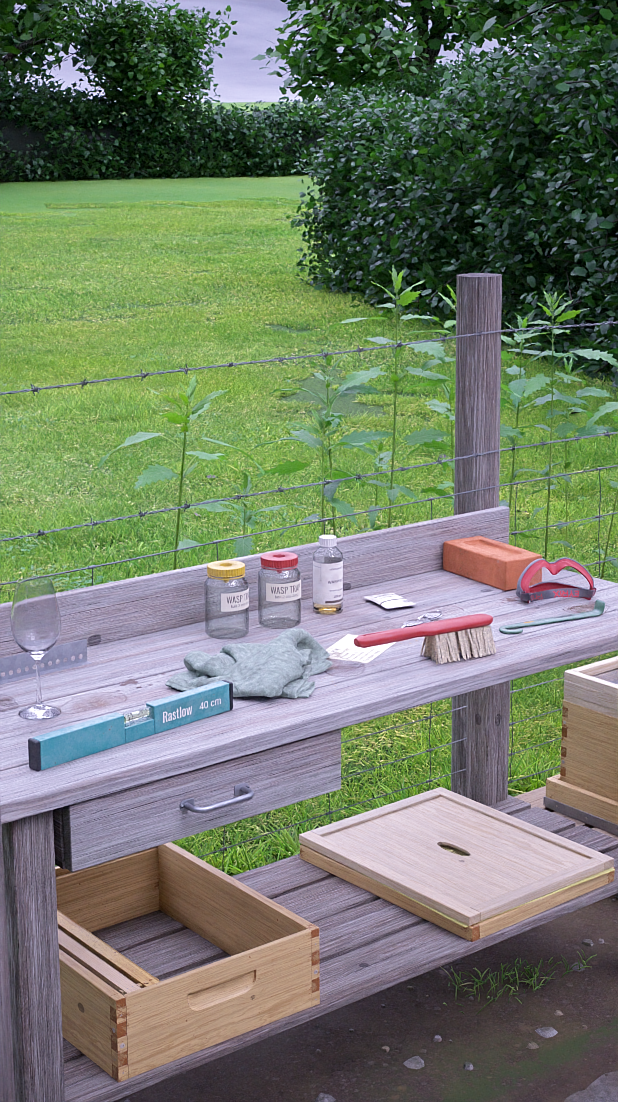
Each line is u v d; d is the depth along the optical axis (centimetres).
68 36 4691.9
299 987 294.1
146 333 1454.5
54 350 1357.2
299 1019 294.8
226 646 301.6
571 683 405.2
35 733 271.9
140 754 262.6
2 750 264.6
